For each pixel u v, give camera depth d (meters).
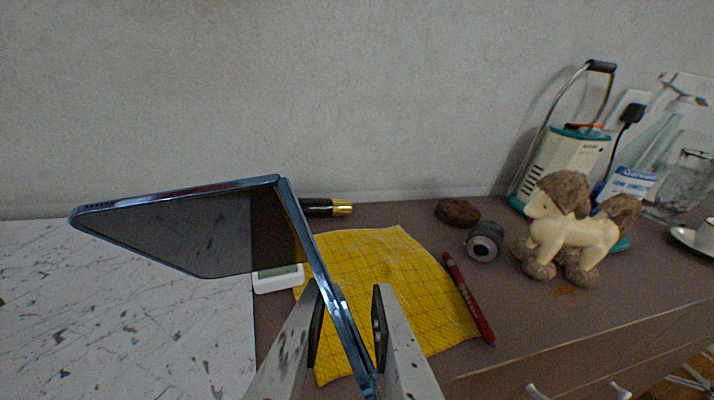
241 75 0.360
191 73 0.342
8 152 0.329
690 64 0.607
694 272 0.478
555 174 0.365
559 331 0.333
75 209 0.105
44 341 0.244
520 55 0.468
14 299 0.272
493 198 0.616
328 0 0.345
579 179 0.348
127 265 0.325
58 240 0.342
